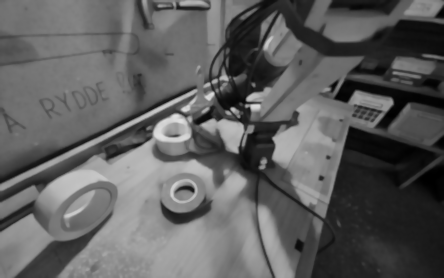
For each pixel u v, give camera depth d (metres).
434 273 0.961
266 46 0.313
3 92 0.378
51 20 0.389
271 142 0.412
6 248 0.315
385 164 1.567
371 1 0.161
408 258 1.017
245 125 0.409
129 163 0.468
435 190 1.373
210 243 0.322
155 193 0.400
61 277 0.284
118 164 0.464
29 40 0.376
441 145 1.163
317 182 0.432
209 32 0.790
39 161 0.489
